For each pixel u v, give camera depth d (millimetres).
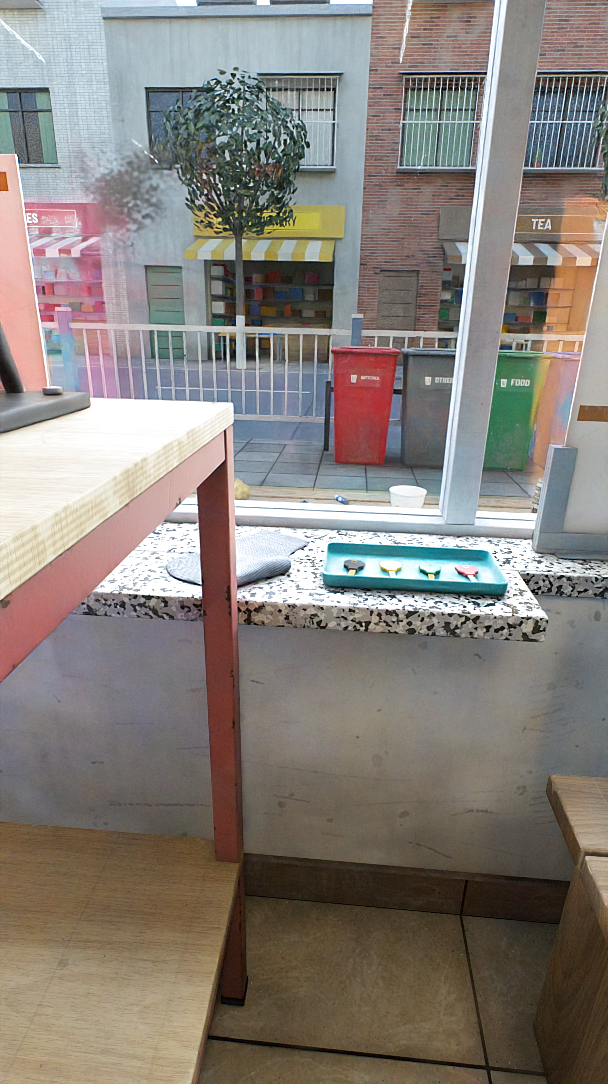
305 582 613
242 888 679
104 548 245
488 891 836
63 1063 467
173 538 730
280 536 736
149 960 544
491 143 608
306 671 735
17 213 603
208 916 586
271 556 670
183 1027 493
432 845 825
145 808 845
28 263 620
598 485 682
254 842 852
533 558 694
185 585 599
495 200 626
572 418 657
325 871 848
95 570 237
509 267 649
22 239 612
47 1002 508
